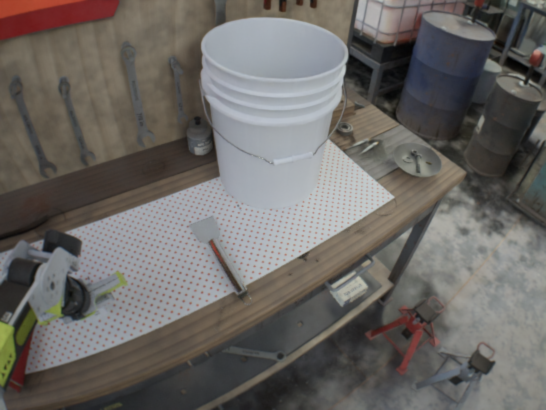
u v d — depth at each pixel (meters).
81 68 0.622
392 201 0.858
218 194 0.768
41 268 0.271
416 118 2.628
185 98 0.857
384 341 1.265
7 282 0.230
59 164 0.660
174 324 0.481
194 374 0.844
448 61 2.328
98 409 0.593
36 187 0.618
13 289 0.226
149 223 0.648
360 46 2.837
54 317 0.342
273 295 0.583
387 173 0.949
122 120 0.749
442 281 1.576
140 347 0.422
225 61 0.769
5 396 0.196
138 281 0.528
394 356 1.208
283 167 0.692
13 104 0.525
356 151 1.009
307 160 0.725
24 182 0.598
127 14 0.649
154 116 0.812
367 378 1.108
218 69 0.583
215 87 0.614
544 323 1.372
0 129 0.515
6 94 0.506
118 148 0.771
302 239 0.710
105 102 0.697
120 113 0.738
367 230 0.765
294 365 1.112
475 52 2.283
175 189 0.751
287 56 0.856
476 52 2.286
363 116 1.172
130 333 0.436
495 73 3.103
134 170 0.766
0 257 0.428
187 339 0.465
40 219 0.541
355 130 1.096
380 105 2.954
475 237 1.857
